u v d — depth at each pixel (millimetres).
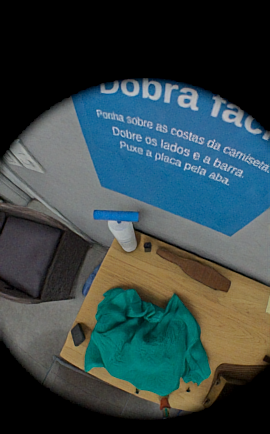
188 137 119
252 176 124
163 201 217
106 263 476
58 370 1144
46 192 567
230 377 373
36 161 338
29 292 835
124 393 1099
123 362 328
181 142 126
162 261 474
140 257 478
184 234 399
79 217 736
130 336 369
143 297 449
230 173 132
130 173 192
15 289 851
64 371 1143
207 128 106
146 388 316
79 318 437
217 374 387
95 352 396
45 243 896
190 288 452
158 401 374
